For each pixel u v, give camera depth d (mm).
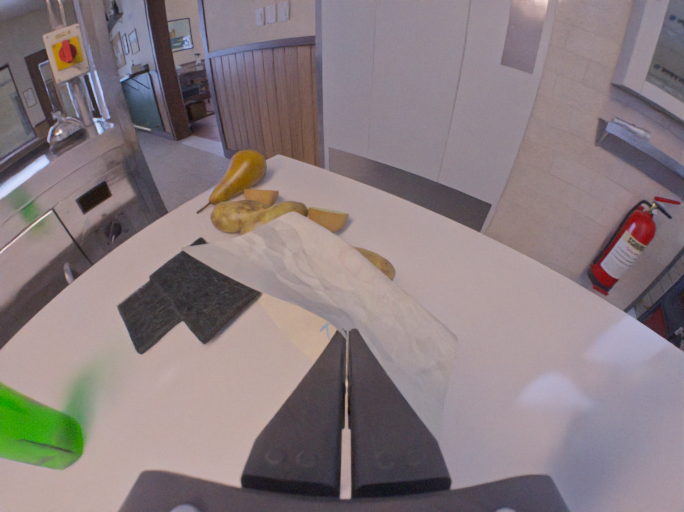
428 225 399
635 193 620
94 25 256
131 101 3132
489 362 238
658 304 635
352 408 69
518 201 1017
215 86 1747
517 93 674
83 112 378
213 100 1857
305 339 257
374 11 753
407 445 50
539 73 581
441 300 297
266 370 234
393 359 175
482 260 346
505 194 1041
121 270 317
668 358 192
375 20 781
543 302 290
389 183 1270
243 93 1626
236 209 346
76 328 236
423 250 358
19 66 1403
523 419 189
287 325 267
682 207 475
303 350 250
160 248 353
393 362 172
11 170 267
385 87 963
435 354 208
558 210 908
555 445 163
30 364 178
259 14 1094
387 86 955
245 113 1750
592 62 491
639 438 135
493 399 209
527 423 186
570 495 122
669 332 504
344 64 990
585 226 851
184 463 159
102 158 323
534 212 992
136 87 2694
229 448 176
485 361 239
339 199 445
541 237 1031
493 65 663
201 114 3073
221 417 196
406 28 743
